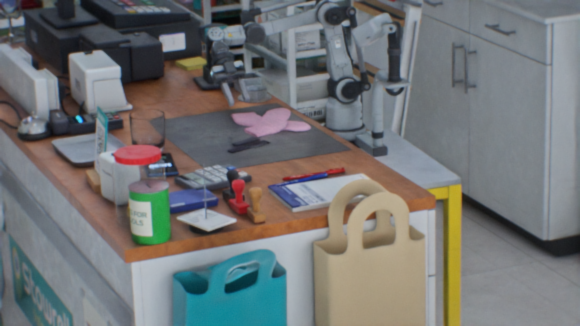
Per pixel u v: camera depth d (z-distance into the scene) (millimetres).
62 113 3990
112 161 3419
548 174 5393
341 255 3290
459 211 4049
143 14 4586
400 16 5781
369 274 3329
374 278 3336
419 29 6072
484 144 5741
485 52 5630
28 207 3988
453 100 5907
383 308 3369
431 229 3481
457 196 4035
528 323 4992
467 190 5915
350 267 3309
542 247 5594
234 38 3941
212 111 4121
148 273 3236
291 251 3354
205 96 4258
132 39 4434
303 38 6119
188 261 3265
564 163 5403
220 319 3203
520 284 5291
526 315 5051
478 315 5062
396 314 3388
